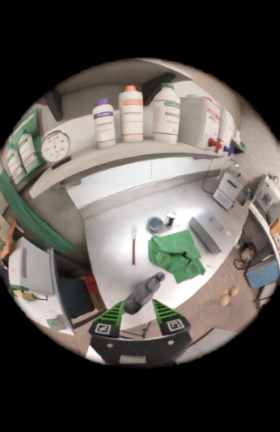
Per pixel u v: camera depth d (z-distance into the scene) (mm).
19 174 108
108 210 565
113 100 171
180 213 544
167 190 689
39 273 261
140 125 200
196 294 808
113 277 327
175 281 312
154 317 213
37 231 338
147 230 475
